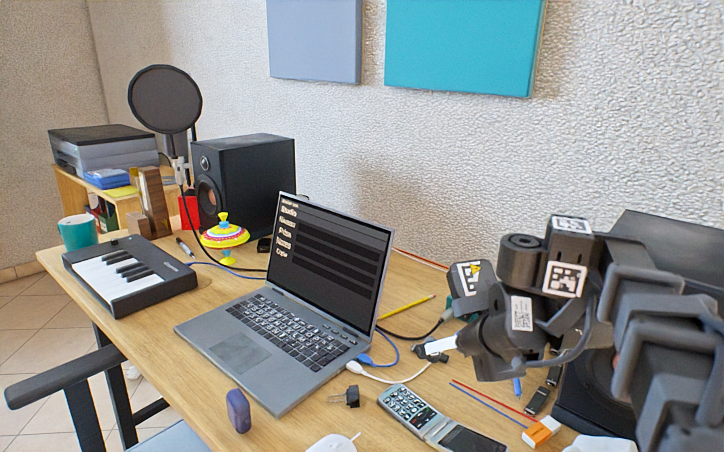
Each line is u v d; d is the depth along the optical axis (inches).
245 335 30.51
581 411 23.53
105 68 94.02
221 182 42.82
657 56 29.66
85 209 84.91
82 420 32.75
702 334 8.72
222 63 64.18
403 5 40.11
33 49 86.54
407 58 41.35
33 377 30.27
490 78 36.50
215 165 42.75
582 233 13.50
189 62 70.29
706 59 28.01
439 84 39.84
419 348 24.37
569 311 13.86
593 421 23.27
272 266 36.64
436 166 43.99
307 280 33.93
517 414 25.05
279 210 36.08
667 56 29.29
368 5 44.37
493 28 35.21
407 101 44.27
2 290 88.83
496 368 16.67
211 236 40.08
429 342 23.50
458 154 41.96
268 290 36.58
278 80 56.74
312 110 53.92
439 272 41.92
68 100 93.32
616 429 22.48
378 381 27.34
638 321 9.17
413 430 23.34
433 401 25.85
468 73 37.68
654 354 8.47
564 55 33.50
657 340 8.77
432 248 47.03
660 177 31.36
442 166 43.52
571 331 14.01
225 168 42.61
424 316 34.57
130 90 29.41
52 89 90.61
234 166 43.38
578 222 14.46
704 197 29.94
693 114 29.17
